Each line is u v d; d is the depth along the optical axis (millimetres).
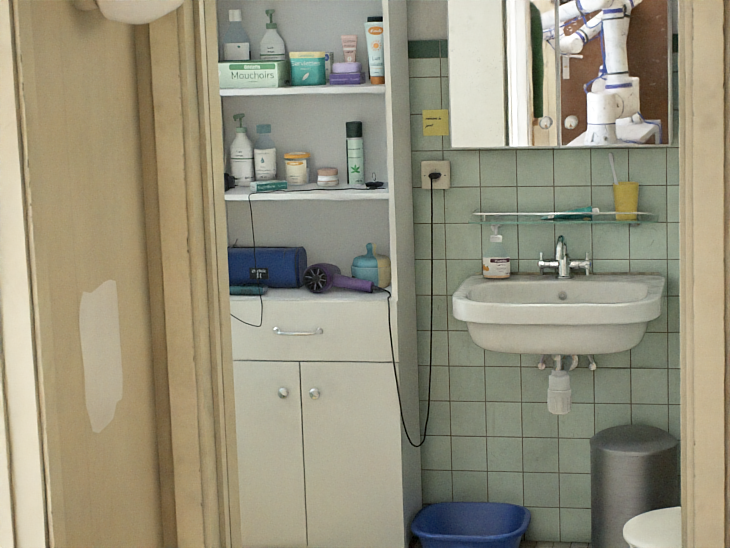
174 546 3292
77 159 2868
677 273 5313
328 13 5362
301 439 5315
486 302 4999
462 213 5409
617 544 5196
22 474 2720
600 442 5205
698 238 2995
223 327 3329
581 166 5314
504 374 5470
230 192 5305
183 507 3263
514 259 5402
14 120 2624
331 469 5313
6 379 2698
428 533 5240
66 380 2823
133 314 3131
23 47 2625
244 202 5515
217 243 3317
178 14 3114
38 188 2681
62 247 2806
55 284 2777
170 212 3170
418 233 5447
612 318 4917
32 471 2716
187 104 3139
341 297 5252
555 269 5383
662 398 5387
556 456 5483
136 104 3145
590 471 5280
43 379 2702
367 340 5222
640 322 4975
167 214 3172
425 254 5454
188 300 3192
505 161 5356
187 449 3242
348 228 5464
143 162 3175
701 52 2942
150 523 3221
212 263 3236
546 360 5437
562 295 5267
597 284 5243
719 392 3033
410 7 5338
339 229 5471
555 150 5321
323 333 5244
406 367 5333
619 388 5407
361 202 5442
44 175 2734
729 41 2941
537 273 5392
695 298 3014
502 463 5520
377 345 5218
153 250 3200
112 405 3025
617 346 4971
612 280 5254
